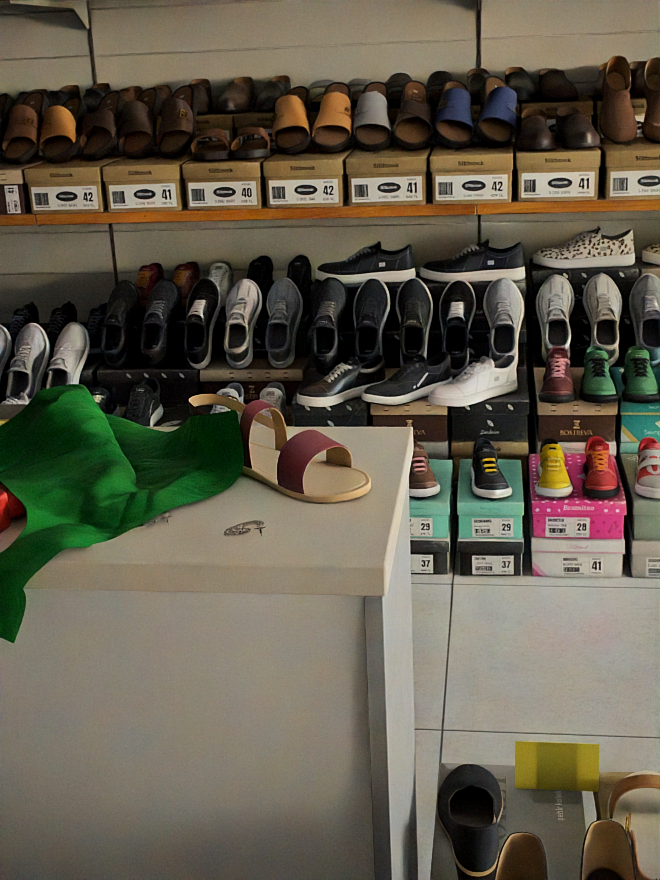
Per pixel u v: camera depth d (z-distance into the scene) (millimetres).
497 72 3593
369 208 3146
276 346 3374
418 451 2839
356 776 1161
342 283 3321
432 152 3155
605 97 3183
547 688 2329
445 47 3588
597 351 3015
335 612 1101
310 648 1118
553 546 2748
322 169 3118
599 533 2730
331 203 3148
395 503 1207
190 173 3167
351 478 1246
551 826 1446
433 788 2047
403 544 1332
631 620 2570
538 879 1073
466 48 3581
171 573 1103
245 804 1190
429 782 2063
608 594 2687
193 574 1100
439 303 3280
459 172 3069
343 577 1081
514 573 2789
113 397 3305
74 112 3423
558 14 3514
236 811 1194
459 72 3607
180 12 3654
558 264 3414
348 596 1093
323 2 3589
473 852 1285
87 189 3223
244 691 1144
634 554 2732
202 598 1115
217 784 1186
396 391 2985
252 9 3623
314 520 1175
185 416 3344
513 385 3043
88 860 1241
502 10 3531
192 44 3682
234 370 3392
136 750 1185
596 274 3390
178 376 3420
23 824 1236
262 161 3172
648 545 2715
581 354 3364
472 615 2623
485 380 2989
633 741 2150
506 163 3041
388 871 1188
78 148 3534
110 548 1134
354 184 3122
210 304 3427
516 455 3028
